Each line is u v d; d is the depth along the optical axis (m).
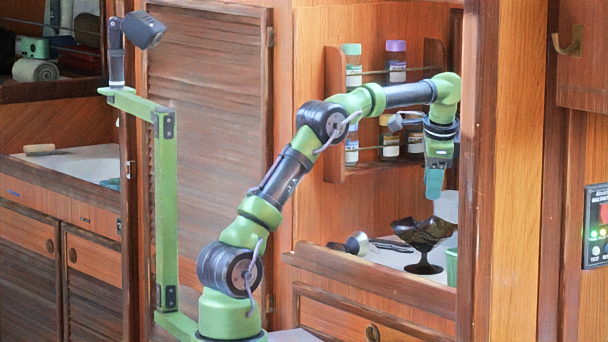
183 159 3.491
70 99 4.694
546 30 2.063
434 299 2.774
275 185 2.572
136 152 3.678
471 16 1.999
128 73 3.629
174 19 3.450
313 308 3.098
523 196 2.088
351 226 3.245
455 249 2.859
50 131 4.670
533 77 2.062
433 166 2.877
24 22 5.254
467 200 2.047
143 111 2.753
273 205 2.560
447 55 3.332
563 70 2.081
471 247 2.052
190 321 2.692
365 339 2.968
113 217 3.975
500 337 2.105
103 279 4.032
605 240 2.197
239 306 2.520
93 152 4.643
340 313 3.025
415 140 3.255
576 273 2.168
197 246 3.485
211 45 3.336
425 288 2.791
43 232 4.291
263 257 3.250
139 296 3.749
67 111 4.694
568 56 2.070
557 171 2.124
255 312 2.544
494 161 2.043
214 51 3.336
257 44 3.189
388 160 3.256
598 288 2.229
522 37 2.037
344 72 3.086
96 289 4.074
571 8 2.056
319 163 3.164
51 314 4.307
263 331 2.592
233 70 3.274
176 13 3.434
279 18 3.137
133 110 2.805
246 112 3.253
